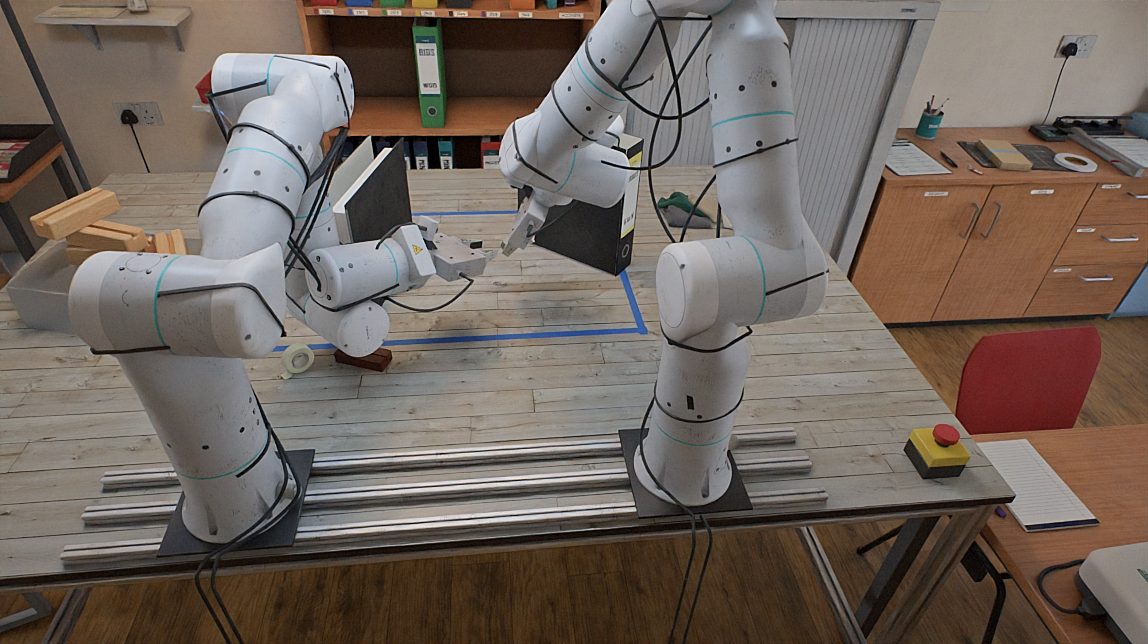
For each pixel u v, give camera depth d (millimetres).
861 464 1173
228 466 913
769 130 838
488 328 1427
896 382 1347
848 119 2279
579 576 1949
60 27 2247
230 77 975
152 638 1760
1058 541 1240
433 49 2122
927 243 2622
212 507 946
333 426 1191
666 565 1989
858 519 1137
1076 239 2699
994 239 2649
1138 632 1038
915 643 1836
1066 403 1730
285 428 1183
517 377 1311
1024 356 1651
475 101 2483
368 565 1949
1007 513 1285
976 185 2484
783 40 841
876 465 1173
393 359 1337
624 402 1269
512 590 1906
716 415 960
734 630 1842
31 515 1024
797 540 2077
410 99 2470
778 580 1967
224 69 976
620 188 1154
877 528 2125
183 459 888
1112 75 2810
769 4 860
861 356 1406
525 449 1145
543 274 1598
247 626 1795
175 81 2391
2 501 1042
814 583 1964
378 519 1044
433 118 2256
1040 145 2717
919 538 1547
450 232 1732
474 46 2410
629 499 1093
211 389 843
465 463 1133
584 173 1112
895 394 1319
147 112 2434
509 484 1082
